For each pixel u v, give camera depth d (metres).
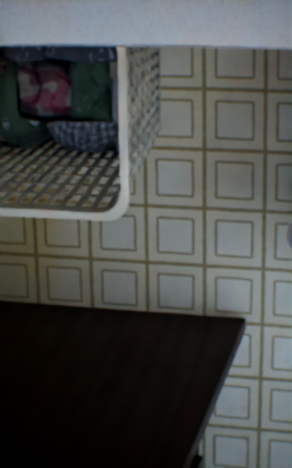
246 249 1.354
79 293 1.431
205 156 1.332
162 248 1.382
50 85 1.274
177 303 1.400
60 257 1.422
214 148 1.326
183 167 1.344
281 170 1.313
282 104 1.289
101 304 1.428
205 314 1.394
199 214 1.357
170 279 1.392
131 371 1.227
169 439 1.063
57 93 1.275
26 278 1.444
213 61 1.295
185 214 1.361
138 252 1.392
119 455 1.033
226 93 1.302
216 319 1.379
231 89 1.299
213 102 1.310
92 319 1.387
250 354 1.395
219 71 1.296
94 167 1.245
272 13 0.534
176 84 1.315
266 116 1.298
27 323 1.377
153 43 0.553
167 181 1.354
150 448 1.046
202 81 1.305
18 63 1.293
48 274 1.434
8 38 0.572
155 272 1.395
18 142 1.316
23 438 1.070
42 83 1.277
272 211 1.331
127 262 1.400
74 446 1.052
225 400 1.424
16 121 1.298
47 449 1.047
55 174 1.225
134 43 0.556
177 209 1.362
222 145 1.323
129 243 1.392
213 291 1.382
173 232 1.372
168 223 1.370
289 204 1.323
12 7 0.567
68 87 1.276
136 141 1.153
